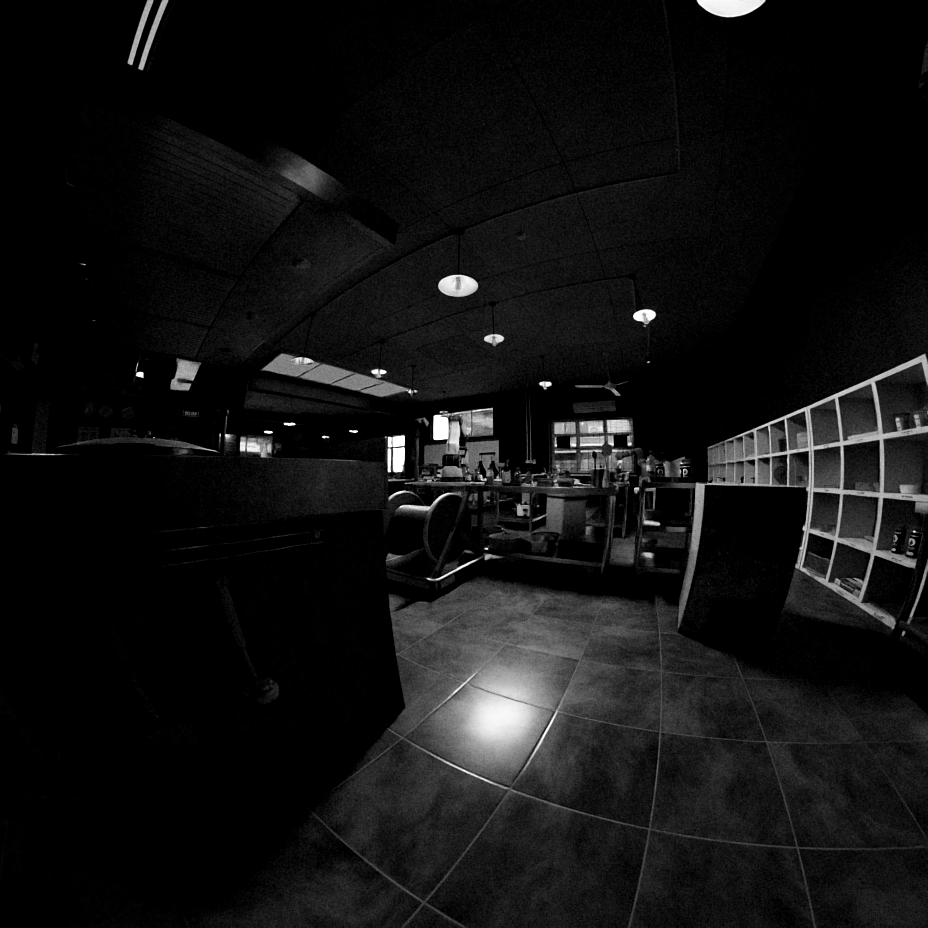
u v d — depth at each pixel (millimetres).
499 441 8093
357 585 592
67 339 1666
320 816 244
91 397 2488
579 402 6647
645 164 817
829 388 1173
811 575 1172
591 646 1038
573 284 2703
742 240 1224
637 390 5983
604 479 1767
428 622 1342
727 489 919
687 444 5435
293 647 437
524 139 799
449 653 1052
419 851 191
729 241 1306
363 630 595
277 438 9734
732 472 3339
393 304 3298
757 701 446
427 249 2169
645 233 1581
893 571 529
